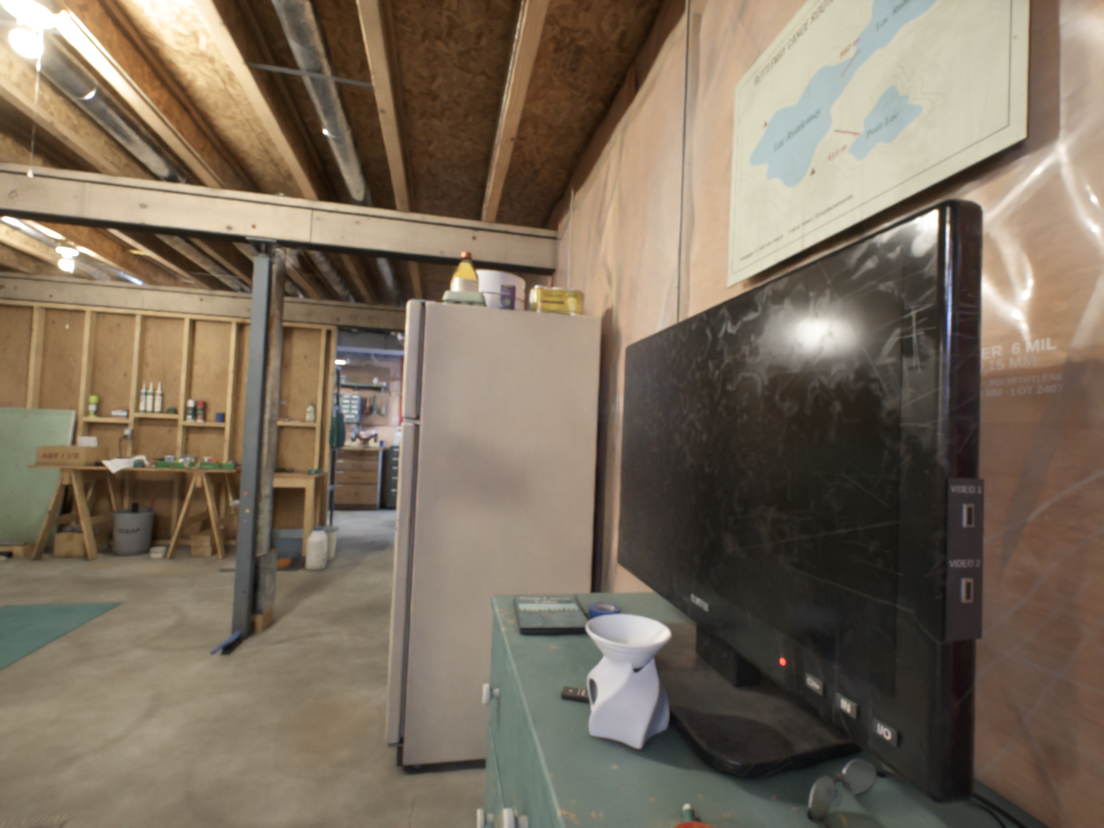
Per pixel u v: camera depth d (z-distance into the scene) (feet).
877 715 1.558
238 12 5.944
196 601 11.140
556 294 6.531
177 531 14.399
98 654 8.463
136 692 7.341
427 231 10.004
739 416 2.356
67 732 6.347
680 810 1.726
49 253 14.011
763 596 2.121
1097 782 1.655
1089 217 1.785
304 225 9.552
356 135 8.755
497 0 5.904
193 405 16.391
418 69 7.088
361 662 8.580
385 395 26.312
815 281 1.913
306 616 10.540
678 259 4.825
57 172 8.748
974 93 2.065
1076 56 1.838
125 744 6.162
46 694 7.188
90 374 15.937
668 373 3.126
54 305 15.610
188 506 14.591
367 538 18.229
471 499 6.039
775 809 1.750
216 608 10.774
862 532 1.644
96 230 13.396
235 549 15.842
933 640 1.399
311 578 13.174
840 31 2.823
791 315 2.034
